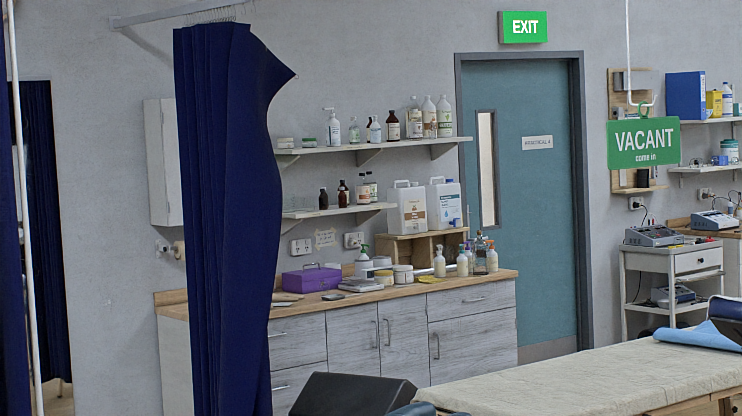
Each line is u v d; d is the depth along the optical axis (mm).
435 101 6752
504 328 6355
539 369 4894
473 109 7035
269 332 5487
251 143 4663
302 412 4974
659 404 4451
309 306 5581
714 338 5057
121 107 5626
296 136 6211
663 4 7866
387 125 6333
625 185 7670
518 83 7240
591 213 7537
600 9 7515
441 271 6245
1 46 1506
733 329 3513
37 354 1617
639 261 7472
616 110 7551
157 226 5761
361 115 6451
